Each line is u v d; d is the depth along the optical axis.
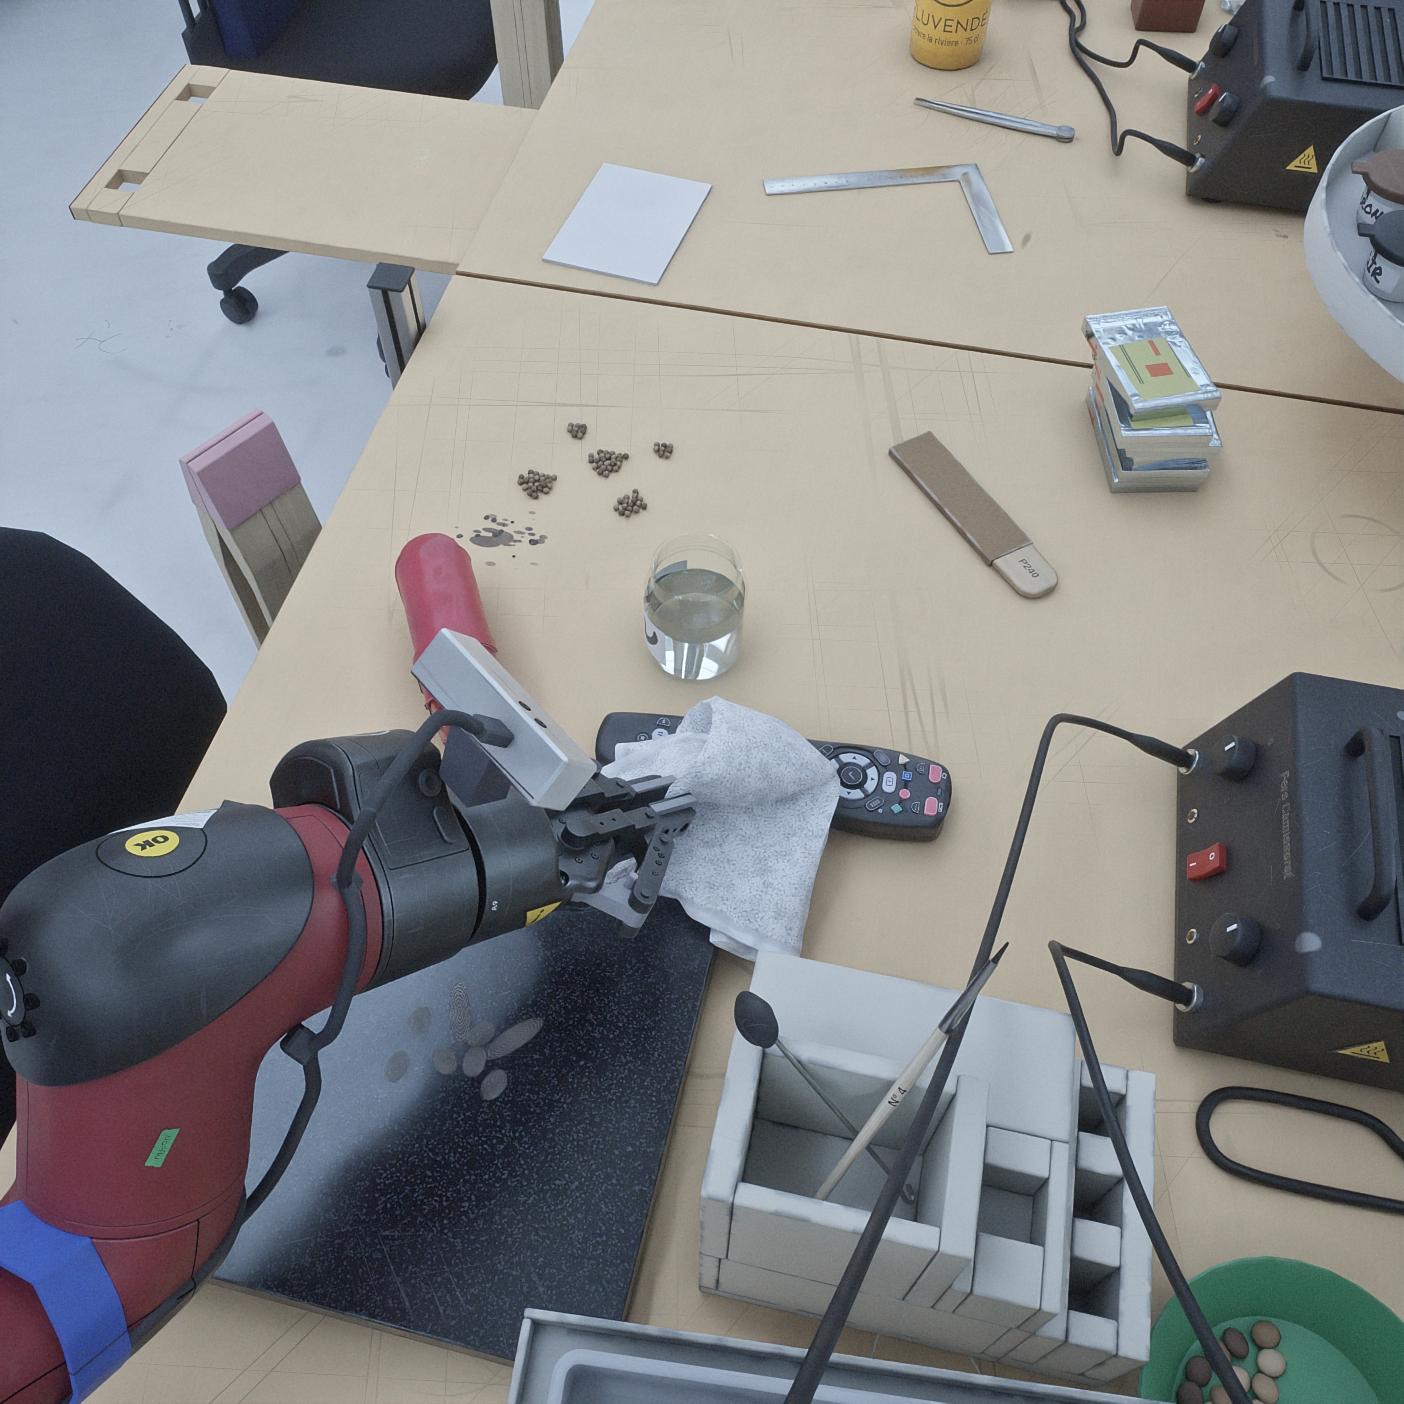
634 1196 0.650
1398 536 0.941
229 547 1.081
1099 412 0.991
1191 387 0.920
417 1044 0.695
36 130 2.550
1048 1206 0.548
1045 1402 0.409
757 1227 0.517
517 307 1.084
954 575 0.919
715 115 1.244
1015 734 0.843
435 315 1.078
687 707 0.855
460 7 1.908
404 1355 0.637
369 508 0.955
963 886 0.781
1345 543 0.937
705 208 1.161
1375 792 0.662
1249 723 0.761
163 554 1.929
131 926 0.445
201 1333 0.642
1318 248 0.890
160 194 1.250
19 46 2.724
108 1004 0.439
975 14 1.245
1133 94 1.266
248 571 1.089
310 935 0.491
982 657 0.879
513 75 1.791
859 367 1.043
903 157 1.206
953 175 1.186
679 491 0.965
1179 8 1.310
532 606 0.903
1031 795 0.681
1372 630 0.892
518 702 0.533
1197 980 0.716
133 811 0.947
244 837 0.488
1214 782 0.772
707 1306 0.649
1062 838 0.800
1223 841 0.741
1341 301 0.865
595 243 1.128
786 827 0.753
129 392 2.127
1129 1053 0.723
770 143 1.218
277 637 0.887
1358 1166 0.689
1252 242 1.135
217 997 0.461
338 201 1.245
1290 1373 0.630
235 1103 0.492
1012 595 0.909
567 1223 0.643
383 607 0.902
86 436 2.069
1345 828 0.681
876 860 0.791
